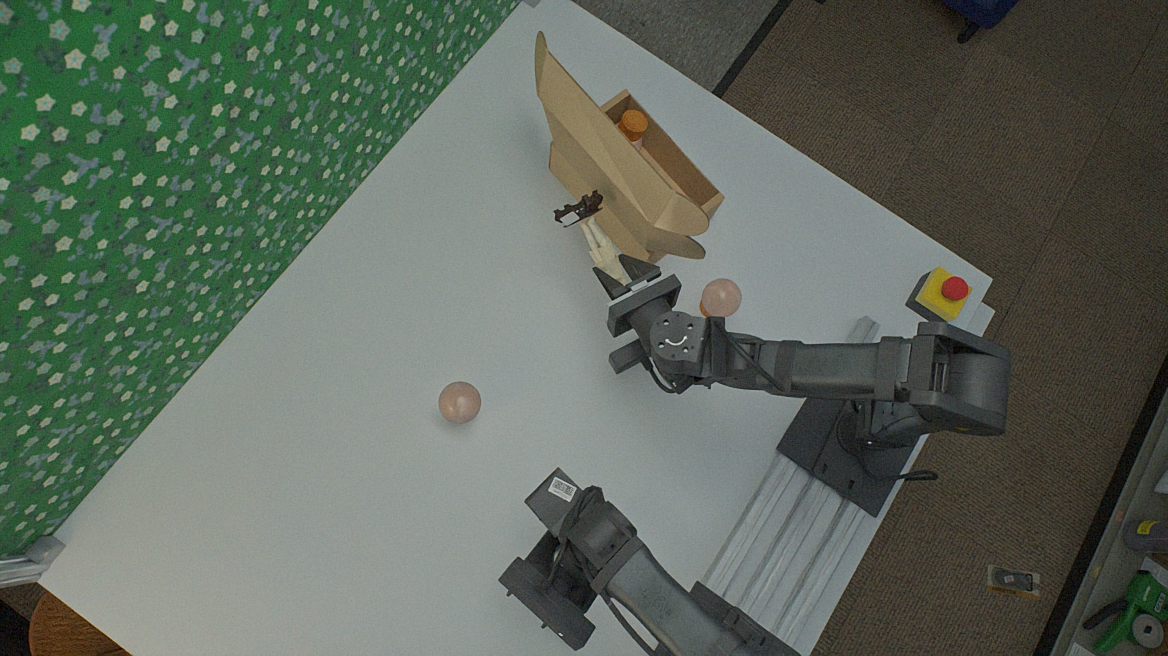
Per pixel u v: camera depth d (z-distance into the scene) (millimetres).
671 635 604
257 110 791
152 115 664
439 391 1046
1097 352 2003
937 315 1117
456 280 1089
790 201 1176
